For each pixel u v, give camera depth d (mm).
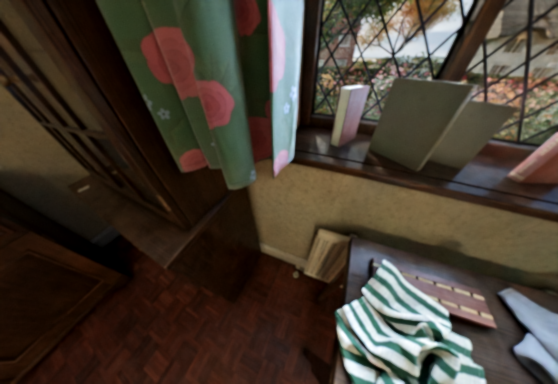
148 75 214
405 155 371
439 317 250
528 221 296
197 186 418
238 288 874
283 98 249
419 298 275
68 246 675
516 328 229
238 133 230
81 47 158
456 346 218
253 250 952
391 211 458
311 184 530
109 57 184
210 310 845
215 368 646
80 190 598
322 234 542
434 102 280
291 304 865
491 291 281
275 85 214
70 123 377
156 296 897
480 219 347
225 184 537
